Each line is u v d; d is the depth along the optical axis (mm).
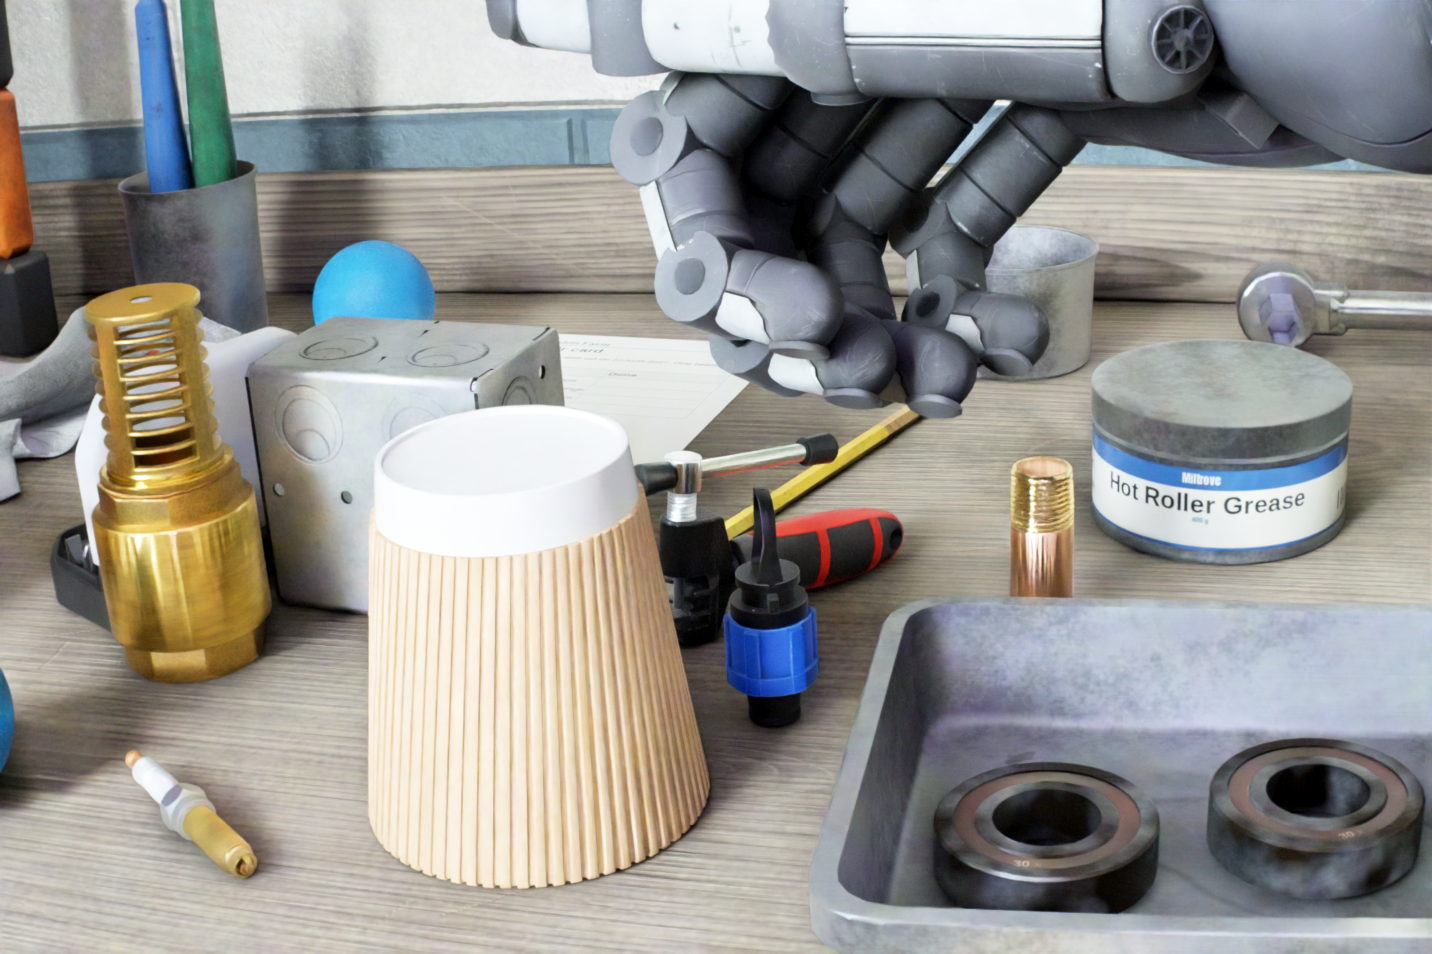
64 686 680
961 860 512
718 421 896
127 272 1168
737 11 499
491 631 529
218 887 553
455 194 1099
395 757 554
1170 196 1003
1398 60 436
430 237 1112
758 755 611
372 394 685
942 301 585
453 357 694
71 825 589
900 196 594
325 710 655
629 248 1086
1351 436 830
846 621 696
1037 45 466
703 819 577
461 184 1096
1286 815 517
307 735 639
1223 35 456
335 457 701
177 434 691
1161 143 558
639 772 553
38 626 729
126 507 657
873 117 590
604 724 544
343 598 722
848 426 879
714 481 828
